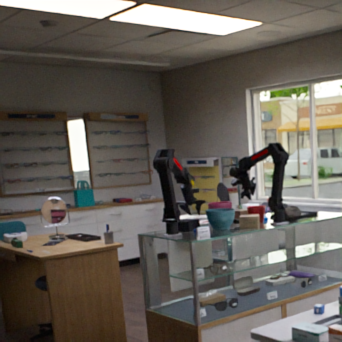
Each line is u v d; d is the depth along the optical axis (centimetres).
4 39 501.8
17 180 632.1
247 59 622.1
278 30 516.1
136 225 703.1
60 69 653.8
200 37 531.0
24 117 619.9
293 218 326.8
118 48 567.9
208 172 703.4
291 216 325.6
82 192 651.9
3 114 604.6
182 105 722.3
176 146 747.4
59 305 379.1
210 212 299.7
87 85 678.2
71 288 383.6
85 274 389.5
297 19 475.8
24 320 464.5
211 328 284.9
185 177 300.2
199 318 278.1
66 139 664.3
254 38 548.1
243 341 301.2
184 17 451.7
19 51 529.1
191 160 707.2
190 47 580.0
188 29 496.3
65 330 384.0
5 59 603.8
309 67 560.6
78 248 390.4
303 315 207.4
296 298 325.6
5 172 622.3
